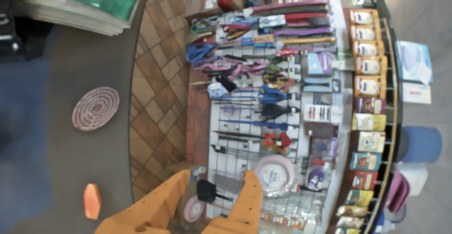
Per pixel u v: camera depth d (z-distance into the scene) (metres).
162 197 0.081
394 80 0.609
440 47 0.495
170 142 1.536
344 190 0.925
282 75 1.119
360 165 0.725
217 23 1.402
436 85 0.701
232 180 1.392
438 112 0.686
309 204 1.031
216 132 1.383
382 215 0.611
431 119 0.808
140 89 1.207
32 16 0.084
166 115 1.475
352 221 0.704
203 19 1.473
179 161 1.658
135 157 1.192
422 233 0.490
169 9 1.352
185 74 1.660
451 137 0.460
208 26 1.466
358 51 0.733
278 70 1.113
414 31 0.936
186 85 1.688
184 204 1.352
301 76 1.110
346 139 0.918
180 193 0.102
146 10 1.136
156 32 1.271
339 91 0.893
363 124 0.733
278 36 1.180
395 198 0.558
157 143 1.395
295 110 1.080
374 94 0.703
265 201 1.156
